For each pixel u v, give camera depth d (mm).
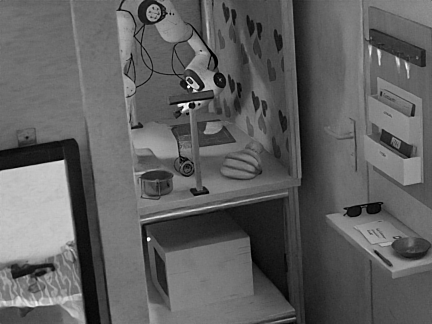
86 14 1246
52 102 1274
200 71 4543
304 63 4156
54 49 1256
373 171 3713
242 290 4504
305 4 4041
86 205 1325
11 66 1246
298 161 4161
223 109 5053
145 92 5433
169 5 4393
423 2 3158
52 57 1258
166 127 4950
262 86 4439
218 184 4190
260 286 4597
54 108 1276
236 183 4185
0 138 1268
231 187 4148
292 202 4228
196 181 4098
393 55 3370
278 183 4164
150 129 4940
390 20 3347
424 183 3317
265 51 4327
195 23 5404
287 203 4240
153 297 4580
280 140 4337
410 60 3229
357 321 4091
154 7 4281
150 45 5368
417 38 3196
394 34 3338
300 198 4466
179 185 4214
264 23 4280
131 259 1355
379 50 3378
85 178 1314
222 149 4587
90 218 1331
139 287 1370
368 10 3488
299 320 4399
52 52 1256
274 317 4350
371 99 3483
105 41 1263
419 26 3171
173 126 4947
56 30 1250
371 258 3347
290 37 3999
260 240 5116
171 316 4402
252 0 4374
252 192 4143
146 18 4281
